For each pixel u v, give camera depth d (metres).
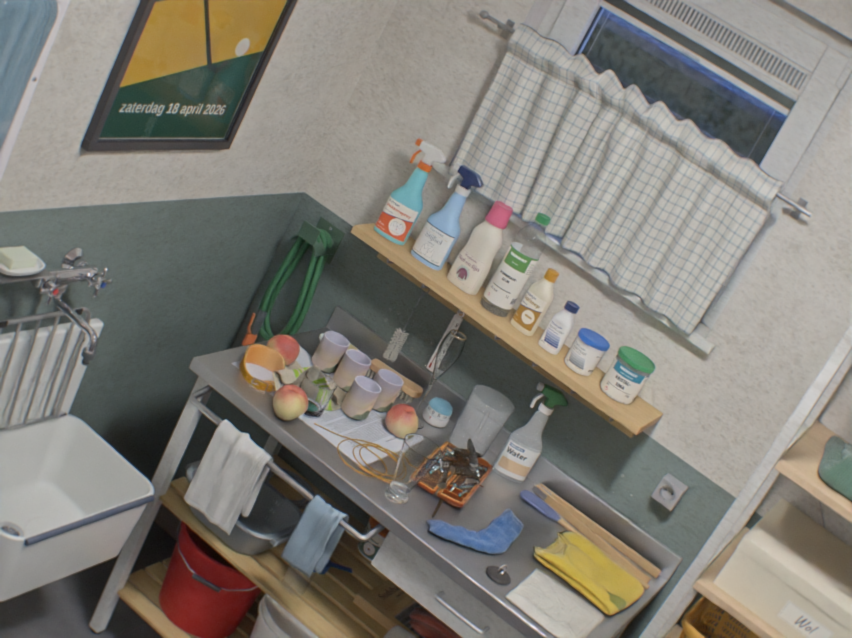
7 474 2.922
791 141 2.885
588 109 2.961
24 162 2.425
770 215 2.947
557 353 3.026
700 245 2.892
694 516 3.017
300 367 3.103
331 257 3.419
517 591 2.664
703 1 2.943
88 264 2.721
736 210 2.827
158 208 2.911
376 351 3.371
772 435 2.904
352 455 2.875
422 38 3.219
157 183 2.849
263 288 3.543
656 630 2.617
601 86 2.938
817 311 2.821
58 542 2.646
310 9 2.939
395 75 3.269
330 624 2.949
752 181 2.786
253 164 3.143
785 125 2.887
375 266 3.362
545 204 3.074
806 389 2.853
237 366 2.989
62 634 3.182
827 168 2.773
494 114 3.085
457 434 3.234
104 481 2.988
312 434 2.874
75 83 2.414
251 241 3.361
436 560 2.676
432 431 3.181
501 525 2.880
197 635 3.180
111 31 2.411
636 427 2.874
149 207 2.878
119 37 2.442
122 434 3.385
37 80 2.196
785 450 2.596
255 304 3.562
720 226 2.862
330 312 3.445
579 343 2.971
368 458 2.898
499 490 3.066
